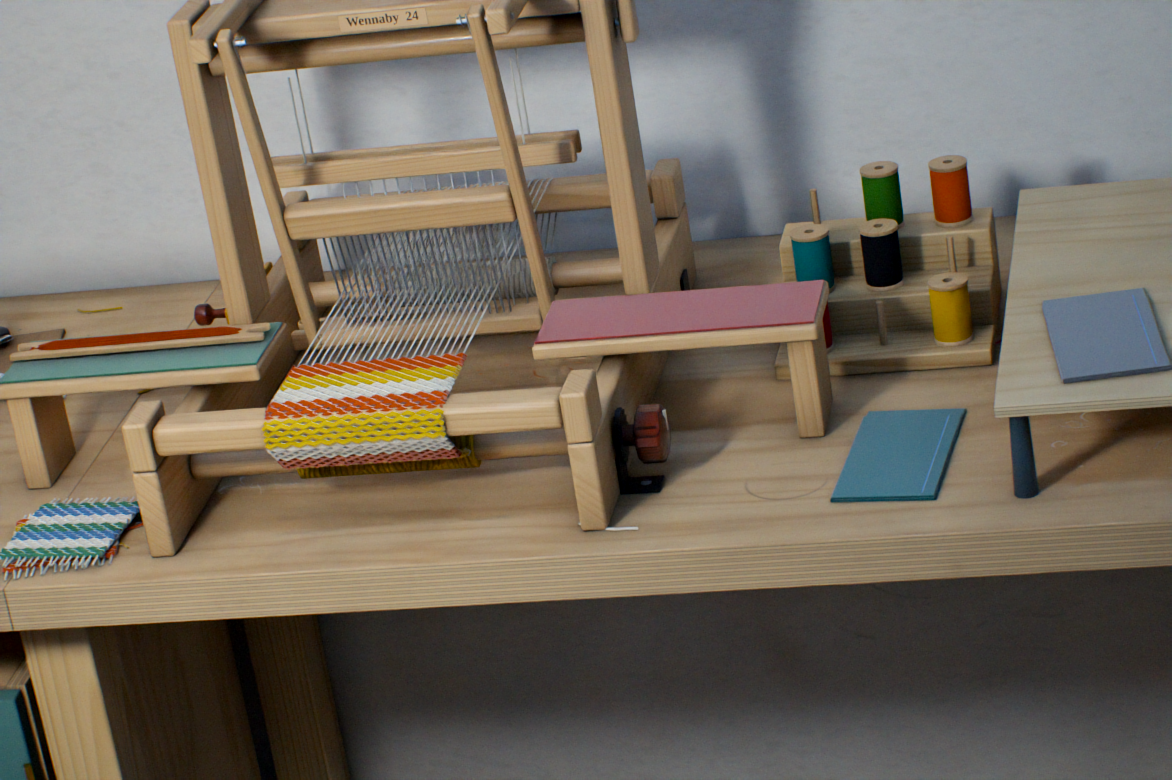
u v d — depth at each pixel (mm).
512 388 2516
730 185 2731
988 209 2512
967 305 2416
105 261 2867
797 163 2712
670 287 2553
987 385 2380
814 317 2308
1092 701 2881
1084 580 2831
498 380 2535
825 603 2886
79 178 2836
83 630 2398
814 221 2520
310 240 2707
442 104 2746
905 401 2376
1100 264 2368
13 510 2445
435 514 2320
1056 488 2202
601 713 2977
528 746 3006
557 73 2716
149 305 2818
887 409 2368
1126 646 2852
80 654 2407
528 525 2278
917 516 2195
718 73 2691
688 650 2932
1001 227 2674
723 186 2733
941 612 2870
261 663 2941
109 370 2427
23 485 2487
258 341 2435
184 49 2445
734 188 2732
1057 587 2839
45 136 2824
